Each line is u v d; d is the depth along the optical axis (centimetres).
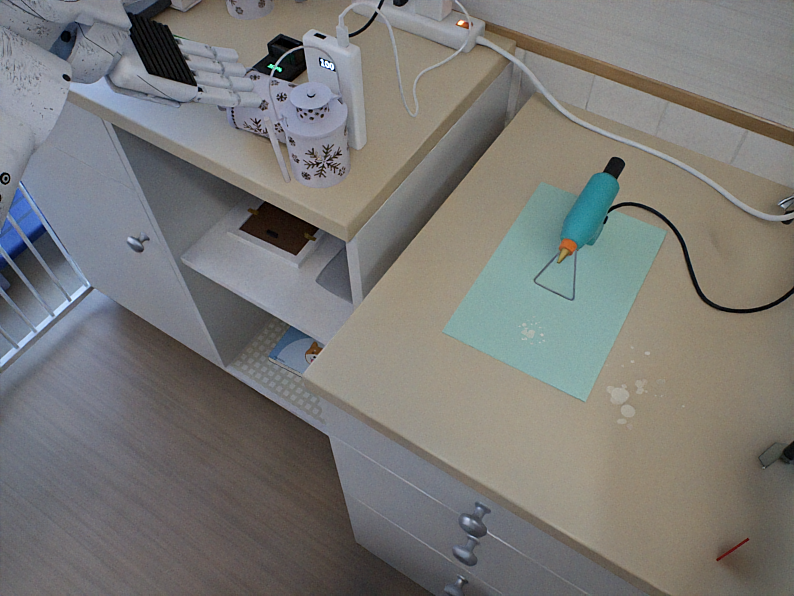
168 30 63.8
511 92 100.3
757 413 67.6
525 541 73.3
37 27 47.7
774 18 72.7
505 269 78.5
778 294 76.1
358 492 99.5
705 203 84.4
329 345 73.0
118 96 87.3
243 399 155.8
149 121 84.3
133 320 169.0
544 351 72.0
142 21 61.4
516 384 69.9
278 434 150.6
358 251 79.3
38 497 142.8
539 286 77.0
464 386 69.9
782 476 63.7
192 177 111.7
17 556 135.6
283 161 74.6
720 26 76.6
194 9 98.8
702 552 59.8
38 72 44.4
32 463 147.2
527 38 91.8
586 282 77.2
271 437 150.2
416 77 88.6
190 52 67.3
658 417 67.5
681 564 59.2
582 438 66.3
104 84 88.8
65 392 157.4
